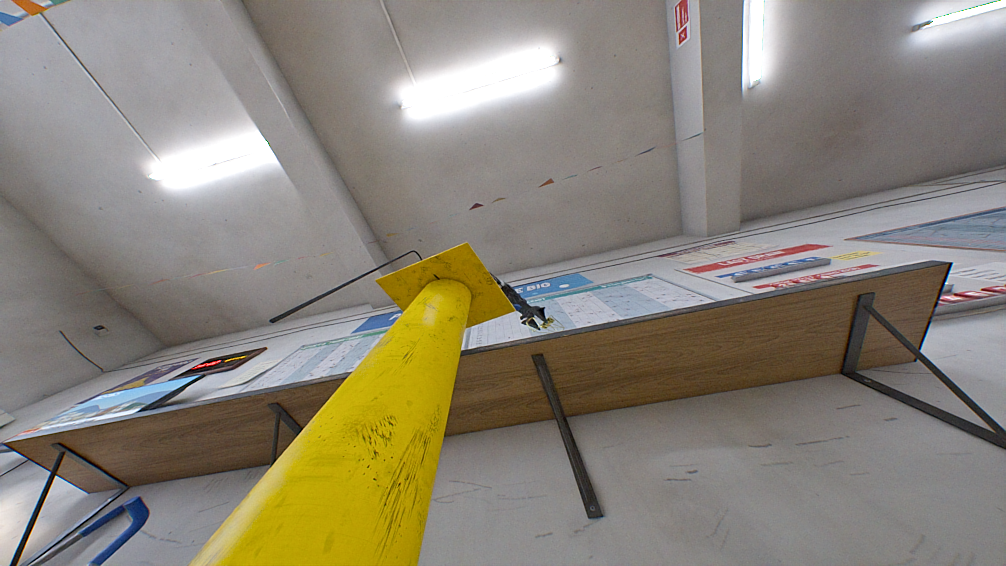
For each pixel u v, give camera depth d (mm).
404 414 206
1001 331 724
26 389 2193
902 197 2036
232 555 116
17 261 2365
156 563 651
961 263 1053
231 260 2666
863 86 2060
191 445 840
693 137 2041
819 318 640
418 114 2143
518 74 2017
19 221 2449
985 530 402
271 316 2939
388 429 188
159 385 1566
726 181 2080
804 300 620
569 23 1909
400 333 329
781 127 2176
